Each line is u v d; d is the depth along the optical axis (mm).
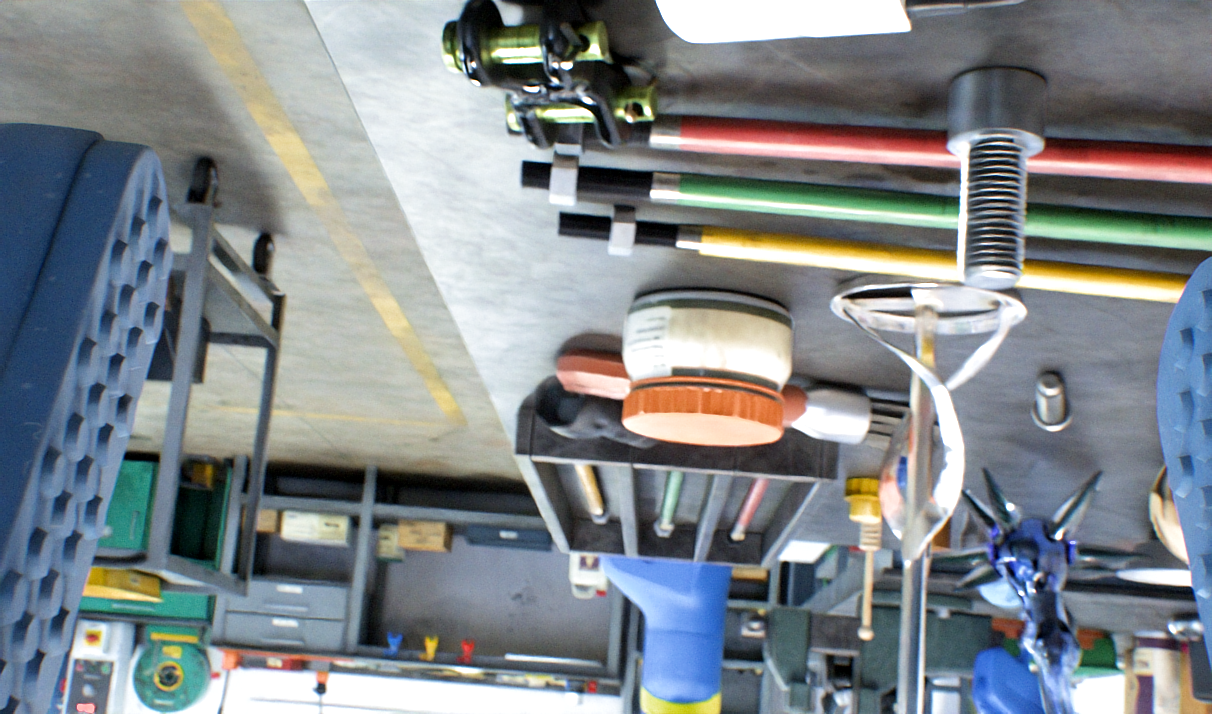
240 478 7881
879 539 1580
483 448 7102
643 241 697
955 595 2233
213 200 3585
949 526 1456
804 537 1756
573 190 630
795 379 998
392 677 8324
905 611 757
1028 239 693
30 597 96
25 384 97
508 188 685
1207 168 561
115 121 3385
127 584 3760
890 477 798
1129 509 1378
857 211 633
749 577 7937
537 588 8415
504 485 8175
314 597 7740
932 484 1340
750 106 574
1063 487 1299
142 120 3365
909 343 886
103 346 106
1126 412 1010
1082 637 2632
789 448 1146
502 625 8382
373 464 7845
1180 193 624
